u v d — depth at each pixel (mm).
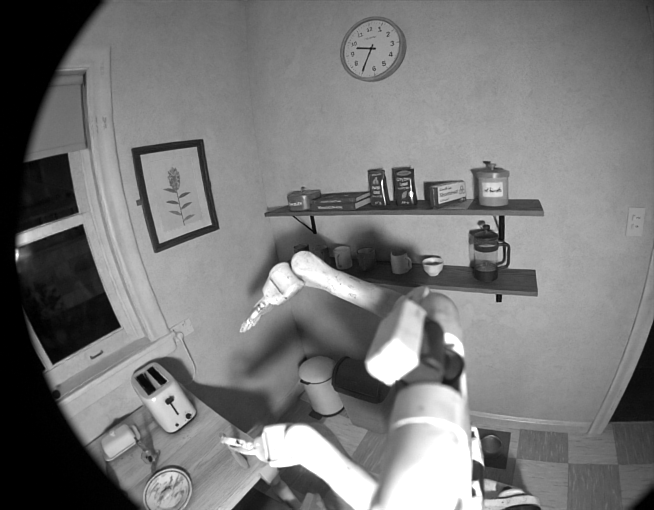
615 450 990
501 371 1301
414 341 370
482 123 1005
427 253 1278
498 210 896
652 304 874
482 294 1224
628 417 1150
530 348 1197
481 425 1438
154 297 977
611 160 831
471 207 969
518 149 978
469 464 421
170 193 1051
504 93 931
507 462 1153
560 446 1150
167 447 669
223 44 1189
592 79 770
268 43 1274
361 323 1590
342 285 855
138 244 928
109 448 550
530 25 795
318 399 1581
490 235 1017
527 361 1222
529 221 1043
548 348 1156
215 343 1276
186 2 920
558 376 1171
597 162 859
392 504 209
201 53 1085
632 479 787
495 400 1374
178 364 1064
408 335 373
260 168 1558
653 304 871
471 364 1364
